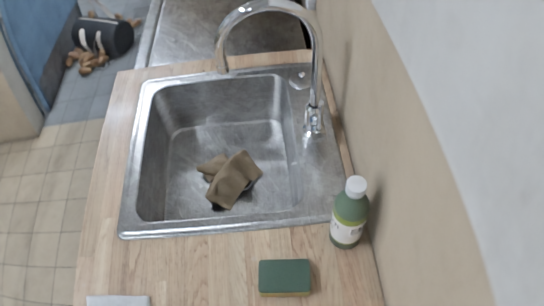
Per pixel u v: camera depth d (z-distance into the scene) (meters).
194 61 1.128
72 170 2.049
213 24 1.347
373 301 0.687
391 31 0.523
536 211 0.242
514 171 0.271
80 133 2.219
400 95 0.523
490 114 0.301
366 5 0.623
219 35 0.698
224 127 1.191
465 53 0.329
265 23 1.333
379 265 0.713
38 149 2.161
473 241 0.347
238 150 1.135
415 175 0.497
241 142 1.152
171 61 1.230
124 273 0.738
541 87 0.224
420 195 0.485
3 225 1.830
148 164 0.953
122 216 0.815
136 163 0.904
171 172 1.097
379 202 0.684
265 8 0.660
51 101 2.361
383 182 0.649
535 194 0.243
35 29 2.119
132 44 2.740
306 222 0.792
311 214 0.804
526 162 0.254
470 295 0.352
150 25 1.382
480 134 0.322
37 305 1.555
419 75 0.448
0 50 1.725
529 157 0.249
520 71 0.247
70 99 2.417
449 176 0.395
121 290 0.716
